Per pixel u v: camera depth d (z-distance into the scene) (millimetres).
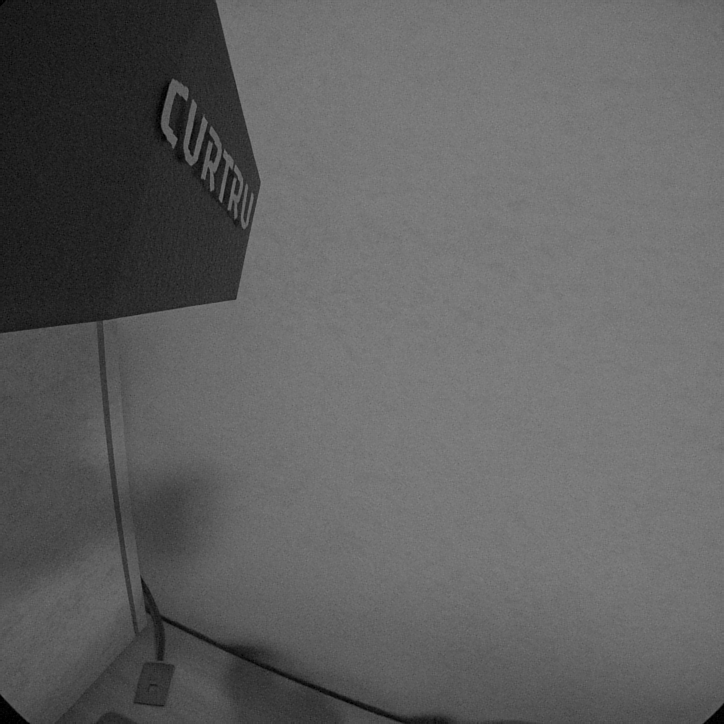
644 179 173
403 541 258
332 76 200
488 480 231
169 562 334
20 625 204
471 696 278
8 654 194
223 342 259
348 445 252
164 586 346
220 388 269
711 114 157
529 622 247
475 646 264
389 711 307
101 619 269
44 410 207
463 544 246
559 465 217
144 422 299
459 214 200
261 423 267
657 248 178
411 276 214
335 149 209
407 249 212
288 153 217
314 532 277
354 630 292
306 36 198
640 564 217
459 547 248
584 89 170
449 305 213
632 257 182
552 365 205
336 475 260
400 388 232
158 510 320
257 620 320
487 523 238
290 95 208
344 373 240
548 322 201
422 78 189
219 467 288
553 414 211
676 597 215
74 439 229
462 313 212
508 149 186
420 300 216
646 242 179
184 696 272
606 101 169
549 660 251
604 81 167
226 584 319
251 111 216
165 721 252
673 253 177
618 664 237
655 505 207
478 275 205
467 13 175
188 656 302
